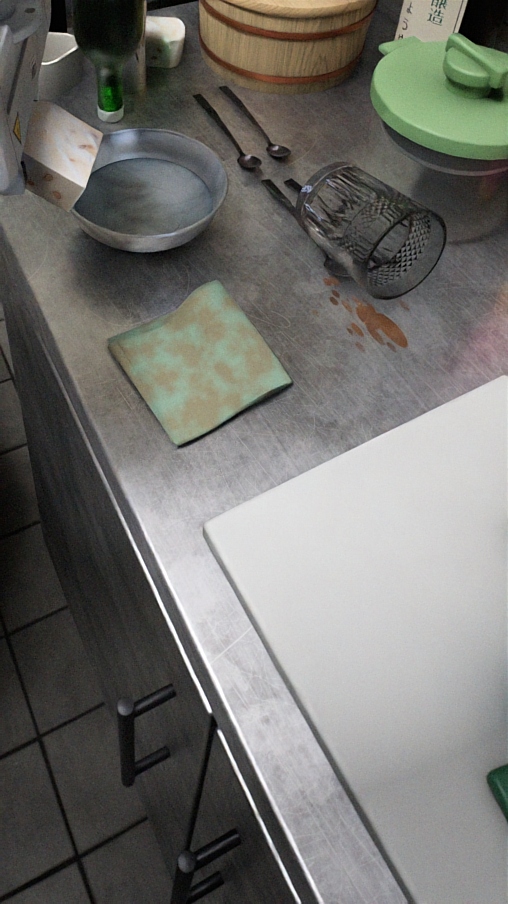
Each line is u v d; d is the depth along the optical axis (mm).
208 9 919
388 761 441
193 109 913
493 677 474
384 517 544
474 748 447
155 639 607
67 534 946
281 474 584
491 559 525
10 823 1108
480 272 740
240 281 721
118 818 1116
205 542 545
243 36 900
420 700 463
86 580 902
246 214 787
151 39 950
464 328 690
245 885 559
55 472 885
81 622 1086
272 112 914
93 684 1238
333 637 487
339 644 484
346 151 866
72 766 1159
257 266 736
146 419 614
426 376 652
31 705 1215
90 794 1135
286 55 900
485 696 466
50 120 560
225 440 603
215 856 521
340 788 446
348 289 719
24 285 718
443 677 473
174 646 548
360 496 554
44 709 1211
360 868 420
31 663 1257
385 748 445
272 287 717
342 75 952
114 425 609
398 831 418
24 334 801
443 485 563
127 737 599
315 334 680
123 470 582
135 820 1115
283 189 816
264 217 784
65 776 1150
